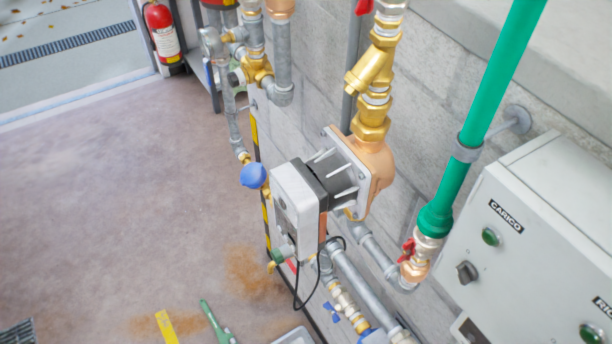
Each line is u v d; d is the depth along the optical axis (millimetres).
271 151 1444
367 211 698
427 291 886
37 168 2600
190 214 2398
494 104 416
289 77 850
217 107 2886
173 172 2591
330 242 1020
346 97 795
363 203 670
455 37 534
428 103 639
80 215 2386
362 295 947
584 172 430
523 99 491
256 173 1331
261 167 1338
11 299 2074
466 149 462
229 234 2318
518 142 523
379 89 571
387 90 578
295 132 1173
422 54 607
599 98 409
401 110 706
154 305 2060
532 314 462
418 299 938
